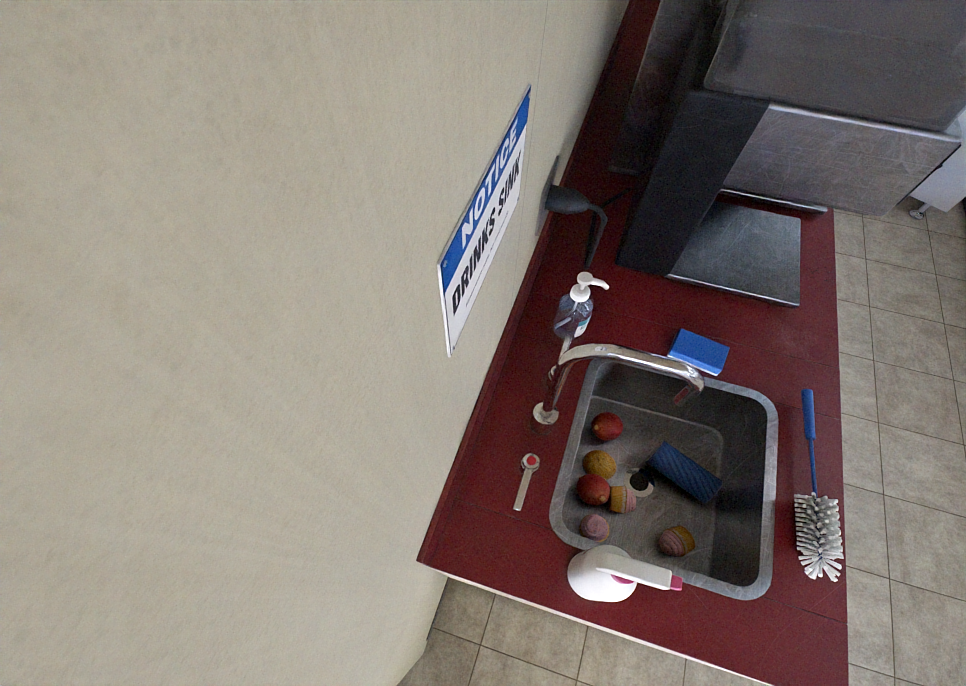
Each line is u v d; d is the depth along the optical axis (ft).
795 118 2.365
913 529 5.567
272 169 0.495
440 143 0.946
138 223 0.366
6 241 0.285
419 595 2.995
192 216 0.414
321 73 0.524
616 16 4.149
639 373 3.383
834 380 3.272
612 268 3.769
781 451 3.022
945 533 5.542
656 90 3.529
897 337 6.890
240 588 0.701
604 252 3.852
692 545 3.189
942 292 7.294
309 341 0.682
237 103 0.424
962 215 8.115
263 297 0.547
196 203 0.414
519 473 2.959
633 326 3.497
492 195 1.494
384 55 0.639
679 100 2.585
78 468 0.380
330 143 0.582
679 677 4.858
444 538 2.770
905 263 7.583
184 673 0.622
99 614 0.447
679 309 3.572
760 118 2.418
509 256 2.319
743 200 4.148
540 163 2.379
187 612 0.587
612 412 3.841
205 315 0.466
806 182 2.638
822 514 2.638
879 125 2.278
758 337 3.447
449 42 0.835
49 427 0.346
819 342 3.425
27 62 0.267
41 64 0.274
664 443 3.504
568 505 3.478
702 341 3.326
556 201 2.947
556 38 1.784
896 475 5.887
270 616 0.839
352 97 0.597
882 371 6.613
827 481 2.926
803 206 3.985
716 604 2.593
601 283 2.899
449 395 1.891
